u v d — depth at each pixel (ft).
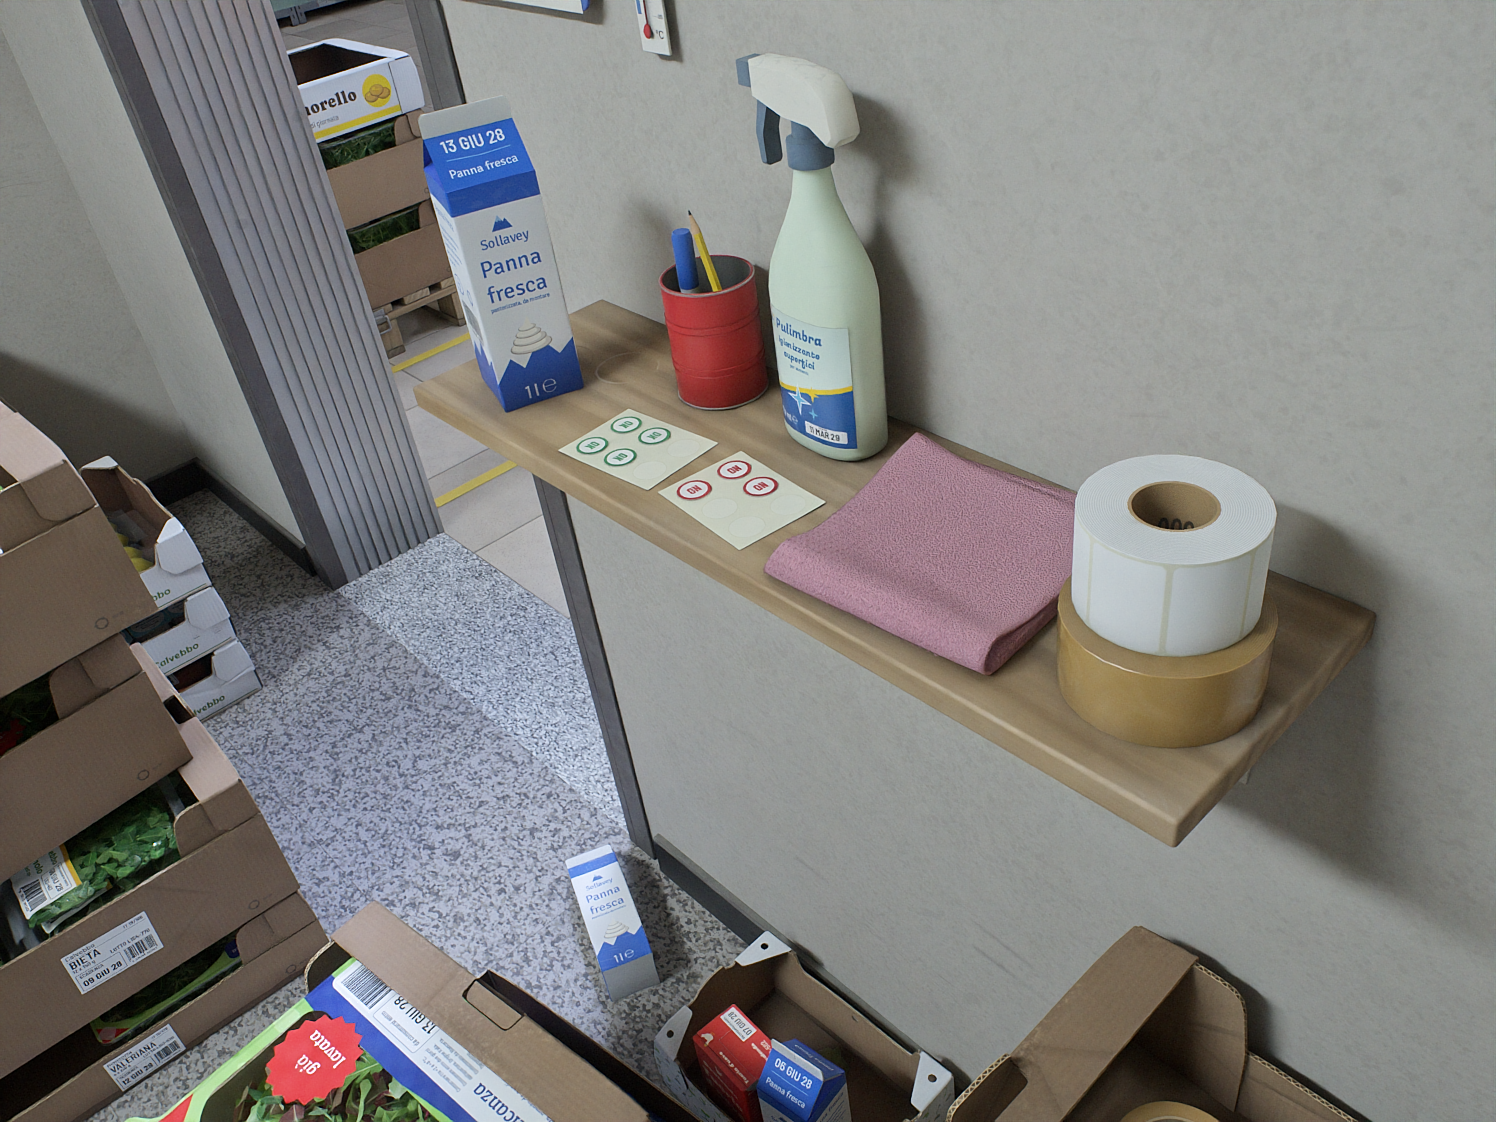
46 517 4.359
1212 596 1.985
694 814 5.425
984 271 2.654
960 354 2.830
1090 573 2.078
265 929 5.517
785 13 2.715
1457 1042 2.734
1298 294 2.149
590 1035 5.329
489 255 3.093
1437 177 1.889
